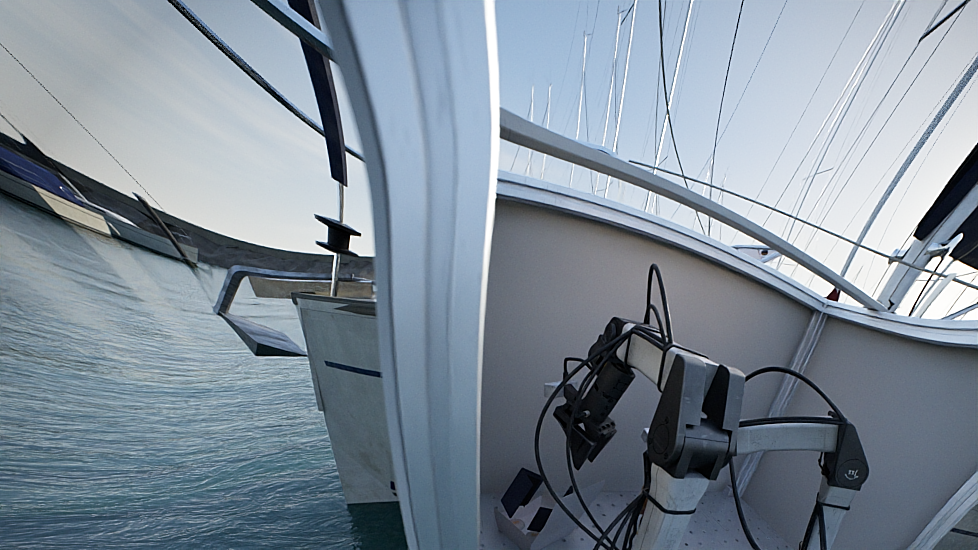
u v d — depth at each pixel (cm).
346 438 180.7
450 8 7.3
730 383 34.2
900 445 69.1
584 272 63.5
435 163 9.2
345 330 128.2
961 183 180.5
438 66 8.1
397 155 8.3
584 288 65.9
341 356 140.5
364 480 208.7
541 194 48.8
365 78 7.5
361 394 154.5
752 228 47.3
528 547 76.9
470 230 10.5
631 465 104.2
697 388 33.1
